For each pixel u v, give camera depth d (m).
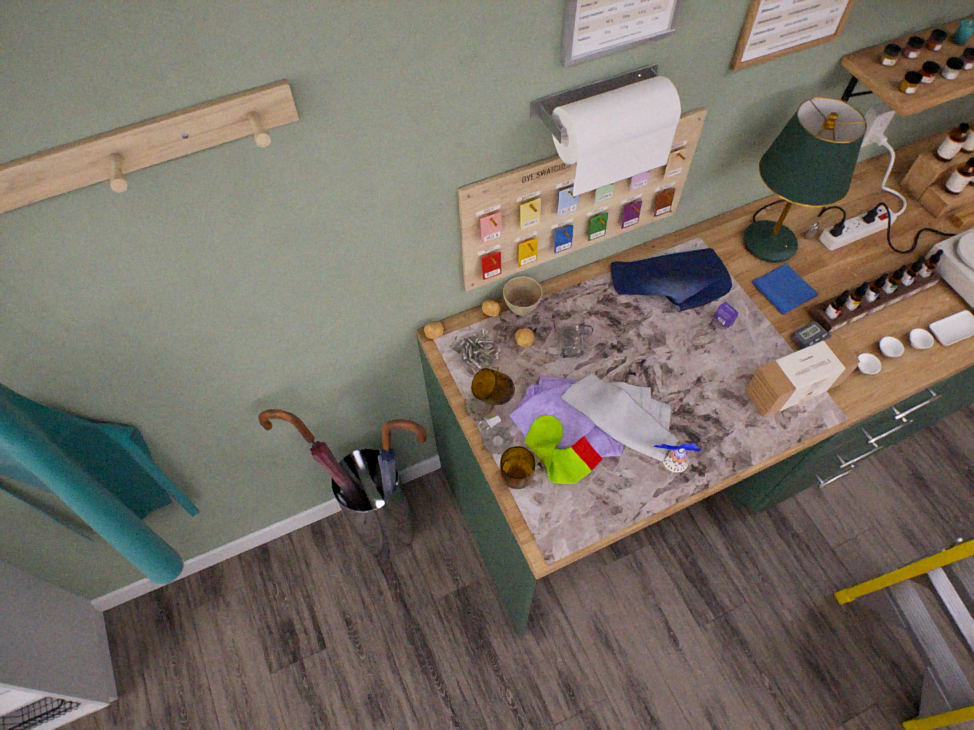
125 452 1.644
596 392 1.642
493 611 2.261
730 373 1.686
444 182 1.393
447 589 2.300
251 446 1.873
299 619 2.251
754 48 1.457
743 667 2.162
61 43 0.881
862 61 1.604
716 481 1.539
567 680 2.148
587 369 1.695
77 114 0.964
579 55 1.261
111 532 1.523
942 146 1.884
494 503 1.618
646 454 1.564
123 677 2.158
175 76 0.983
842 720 2.077
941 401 2.147
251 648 2.204
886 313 1.780
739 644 2.198
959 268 1.768
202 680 2.154
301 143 1.170
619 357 1.713
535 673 2.160
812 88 1.676
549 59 1.257
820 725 2.071
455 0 1.081
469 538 2.390
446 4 1.079
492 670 2.166
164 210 1.156
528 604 1.792
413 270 1.574
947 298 1.805
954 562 1.725
